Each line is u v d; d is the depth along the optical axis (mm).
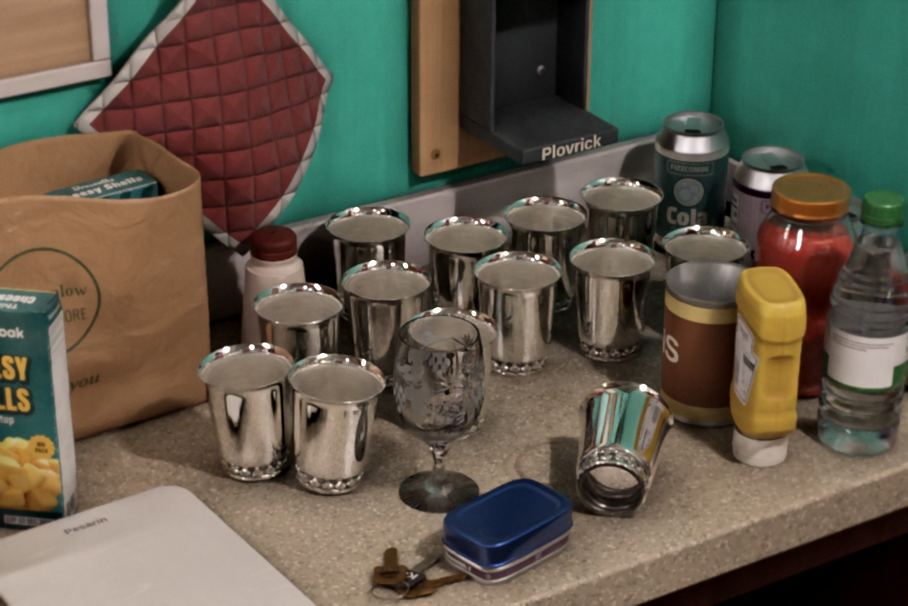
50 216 1655
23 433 1578
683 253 1886
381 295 1831
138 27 1776
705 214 1999
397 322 1775
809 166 2028
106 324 1699
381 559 1585
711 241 1885
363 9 1882
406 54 1923
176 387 1759
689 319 1715
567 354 1860
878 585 1996
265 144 1809
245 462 1665
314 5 1855
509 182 2019
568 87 1971
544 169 2035
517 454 1715
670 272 1751
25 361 1551
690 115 2016
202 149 1790
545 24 1957
